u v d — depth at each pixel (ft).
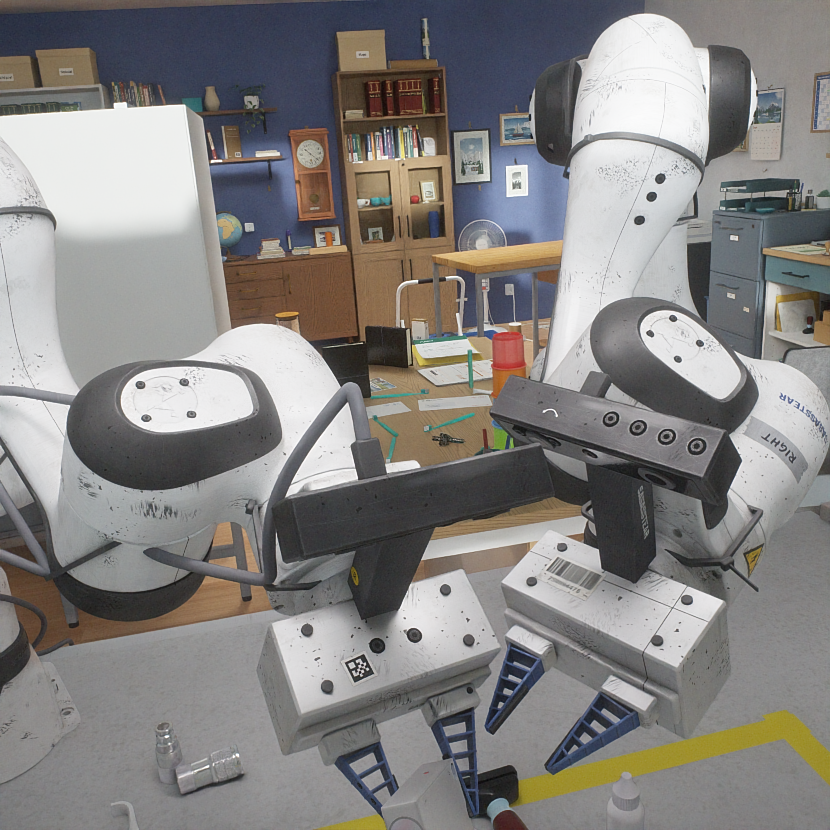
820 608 3.540
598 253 2.152
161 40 18.572
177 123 7.642
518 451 1.199
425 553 5.676
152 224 7.866
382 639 1.345
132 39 18.434
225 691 3.260
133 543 1.452
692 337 1.646
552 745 2.850
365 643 1.333
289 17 19.027
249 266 19.305
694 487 1.172
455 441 6.995
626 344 1.617
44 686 2.983
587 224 2.125
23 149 7.449
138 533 1.430
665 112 1.991
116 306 8.027
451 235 20.287
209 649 3.549
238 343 1.649
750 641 3.349
